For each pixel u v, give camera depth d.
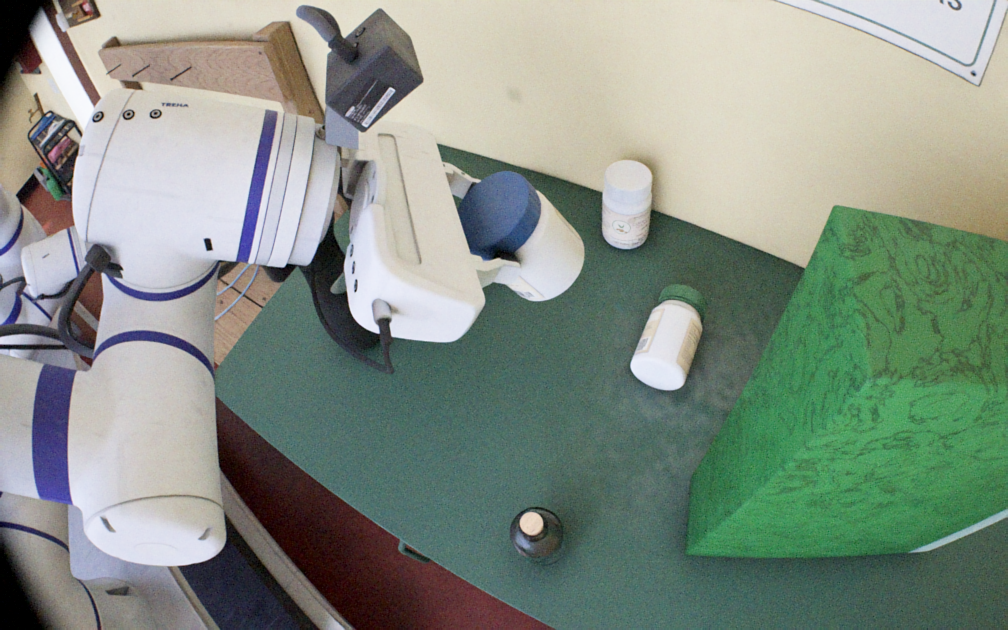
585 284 0.567
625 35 0.451
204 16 0.715
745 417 0.280
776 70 0.399
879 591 0.360
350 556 1.350
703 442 0.462
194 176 0.236
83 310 1.093
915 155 0.376
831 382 0.161
